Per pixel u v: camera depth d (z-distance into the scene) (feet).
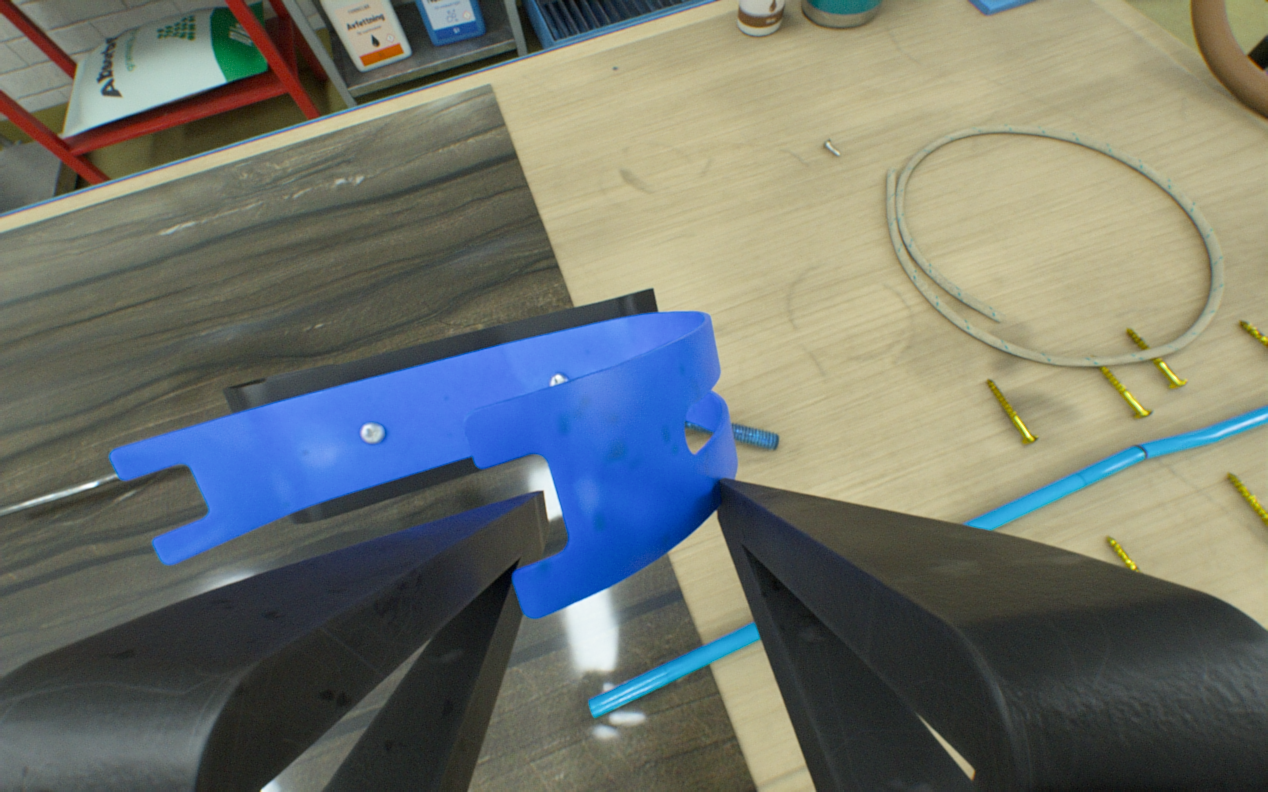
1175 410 0.893
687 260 1.115
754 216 1.151
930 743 0.207
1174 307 0.974
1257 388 0.897
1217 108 1.172
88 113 4.914
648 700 0.771
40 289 1.230
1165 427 0.882
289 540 0.920
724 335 1.029
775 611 0.263
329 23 6.002
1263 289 0.975
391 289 1.142
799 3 1.463
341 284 1.160
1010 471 0.872
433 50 5.734
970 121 1.218
